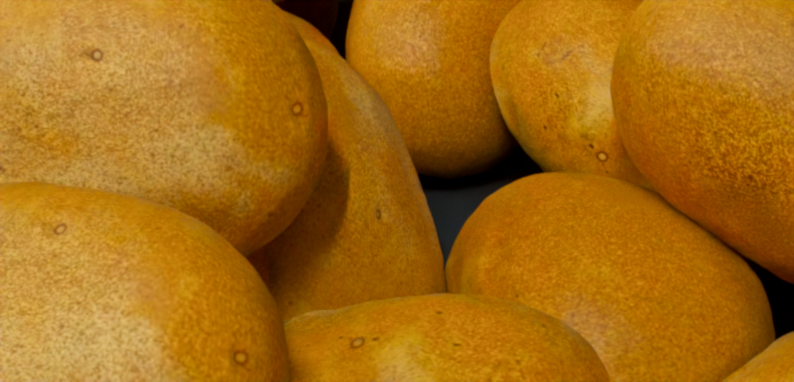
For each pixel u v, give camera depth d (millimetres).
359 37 520
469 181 551
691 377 402
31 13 353
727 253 424
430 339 358
